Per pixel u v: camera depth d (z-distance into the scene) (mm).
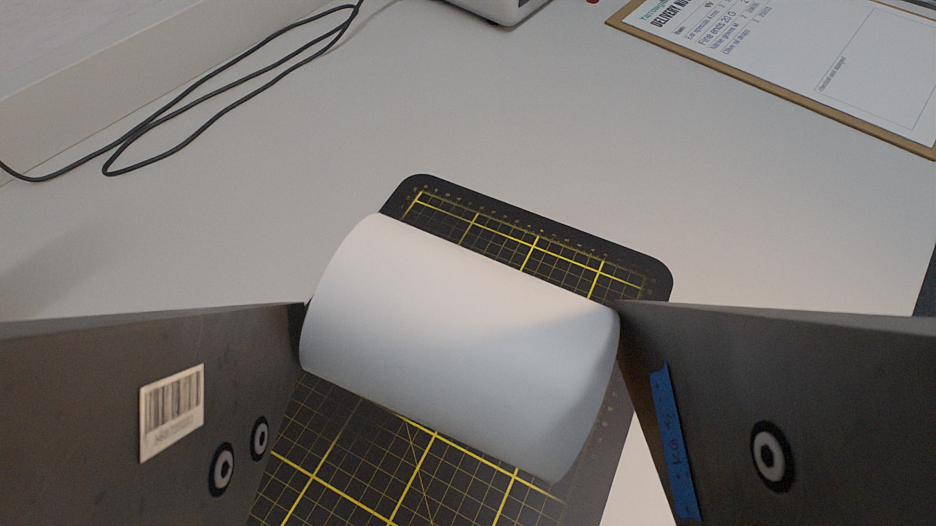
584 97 459
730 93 461
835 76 466
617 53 498
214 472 75
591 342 104
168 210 385
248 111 451
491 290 108
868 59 480
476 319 104
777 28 512
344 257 108
